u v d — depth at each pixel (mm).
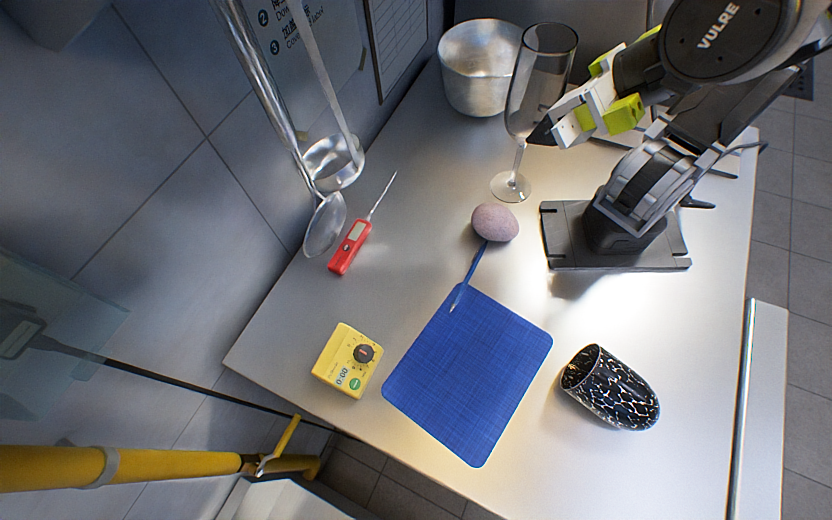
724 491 437
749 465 452
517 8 774
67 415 378
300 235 652
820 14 220
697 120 423
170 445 539
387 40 673
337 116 447
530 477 456
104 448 371
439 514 1235
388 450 479
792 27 220
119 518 499
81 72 287
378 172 697
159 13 322
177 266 436
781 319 530
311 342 552
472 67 776
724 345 514
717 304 541
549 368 514
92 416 405
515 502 445
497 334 539
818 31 226
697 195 630
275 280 632
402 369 524
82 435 402
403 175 690
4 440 332
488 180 672
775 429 468
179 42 346
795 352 1401
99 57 294
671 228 592
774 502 434
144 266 397
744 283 553
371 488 1282
